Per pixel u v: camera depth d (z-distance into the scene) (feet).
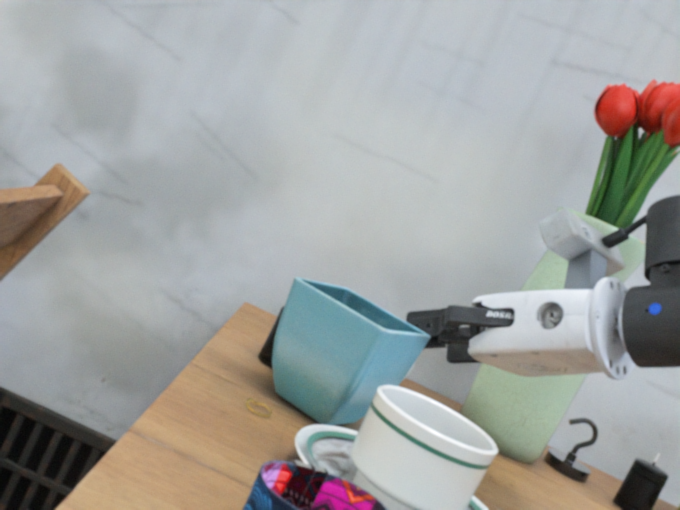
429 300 2.981
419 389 2.821
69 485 3.010
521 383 2.410
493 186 2.952
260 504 1.031
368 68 2.914
